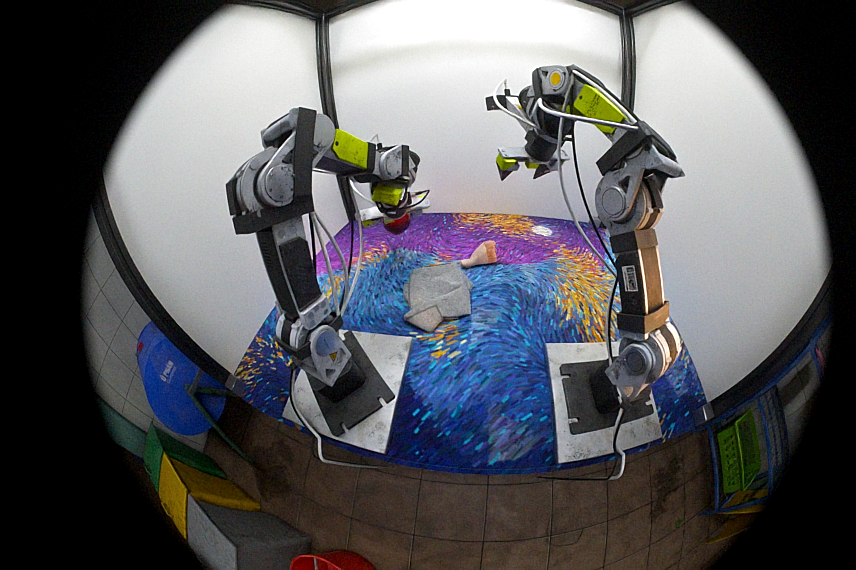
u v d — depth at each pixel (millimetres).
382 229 778
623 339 225
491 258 554
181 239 173
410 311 442
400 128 611
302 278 199
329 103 483
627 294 208
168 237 136
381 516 557
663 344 169
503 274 551
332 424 263
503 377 351
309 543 337
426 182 769
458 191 787
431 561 396
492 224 765
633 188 154
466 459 253
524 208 808
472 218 808
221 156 215
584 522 462
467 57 402
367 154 240
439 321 432
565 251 630
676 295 388
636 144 122
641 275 185
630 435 225
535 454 249
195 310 226
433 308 428
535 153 310
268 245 167
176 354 309
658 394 274
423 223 791
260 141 314
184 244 183
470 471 239
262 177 115
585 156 605
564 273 549
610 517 436
